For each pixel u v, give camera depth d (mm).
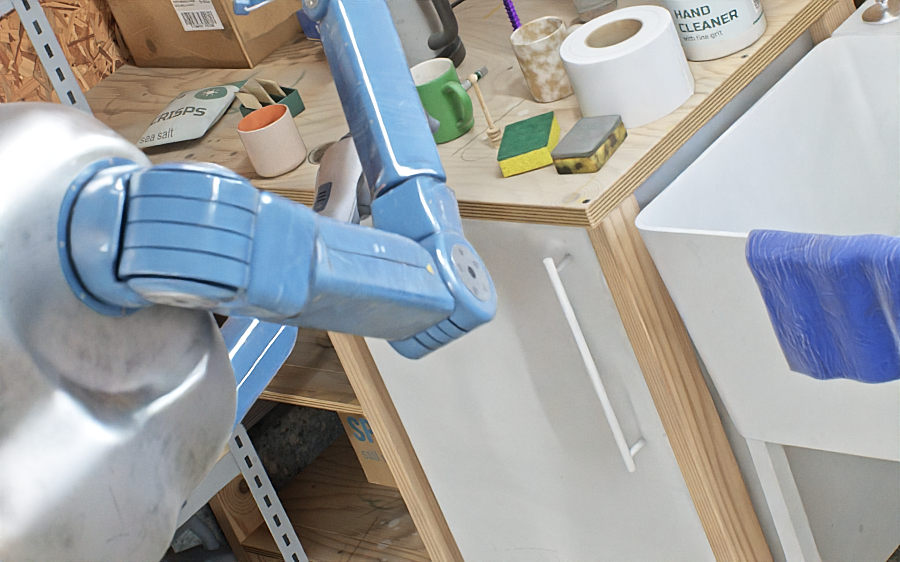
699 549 3271
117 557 2138
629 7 3193
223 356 2319
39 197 2141
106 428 2146
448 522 3649
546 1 3619
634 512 3321
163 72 3967
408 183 2614
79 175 2178
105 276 2146
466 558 3675
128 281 2128
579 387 3239
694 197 3045
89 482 2115
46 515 2076
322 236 2290
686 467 3160
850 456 3477
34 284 2133
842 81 3248
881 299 2727
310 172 3372
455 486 3579
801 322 2818
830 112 3237
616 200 2999
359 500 4071
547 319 3199
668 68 3096
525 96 3331
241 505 4088
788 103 3175
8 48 3913
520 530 3533
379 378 3569
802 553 3165
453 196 2654
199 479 2302
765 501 3338
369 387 3556
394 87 2692
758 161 3132
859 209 3280
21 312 2120
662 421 3137
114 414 2173
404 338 2515
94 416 2145
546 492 3432
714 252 2885
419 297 2425
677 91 3111
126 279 2150
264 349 2858
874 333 2762
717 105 3132
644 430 3199
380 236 2410
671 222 3014
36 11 3305
